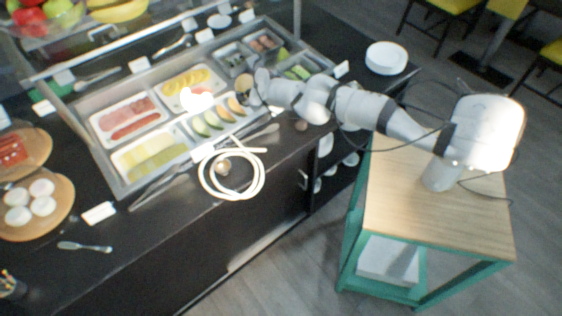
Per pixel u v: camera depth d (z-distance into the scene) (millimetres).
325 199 1907
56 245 983
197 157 1137
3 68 2897
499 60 2776
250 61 808
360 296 1700
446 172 968
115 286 1055
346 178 1984
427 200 1041
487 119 446
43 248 979
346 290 1720
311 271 1782
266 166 1131
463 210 1017
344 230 1793
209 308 1687
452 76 2675
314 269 1788
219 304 1697
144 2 897
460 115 475
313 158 1380
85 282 916
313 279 1757
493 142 448
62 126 1269
